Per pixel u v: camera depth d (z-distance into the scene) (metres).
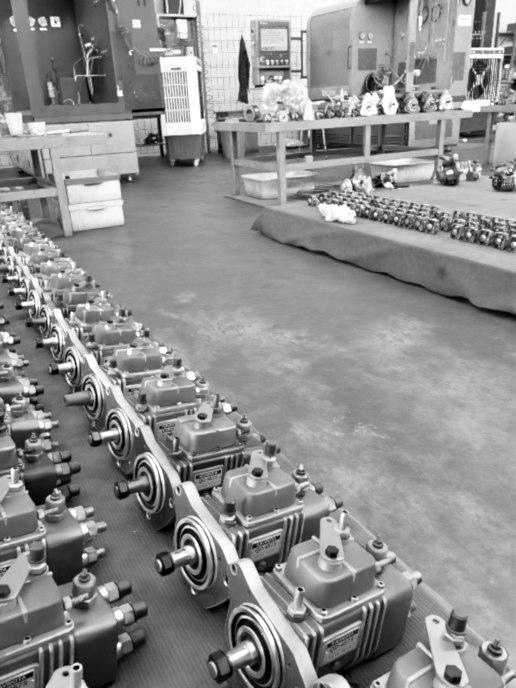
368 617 0.555
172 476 0.738
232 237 3.186
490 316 1.919
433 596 0.682
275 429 1.320
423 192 3.413
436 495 1.081
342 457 1.207
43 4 5.742
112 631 0.567
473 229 2.212
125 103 5.316
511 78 10.818
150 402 0.900
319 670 0.534
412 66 6.375
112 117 5.301
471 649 0.519
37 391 1.086
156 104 5.455
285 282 2.368
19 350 1.428
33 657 0.518
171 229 3.457
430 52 6.878
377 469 1.164
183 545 0.665
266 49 7.463
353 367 1.603
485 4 10.102
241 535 0.629
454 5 6.441
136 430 0.810
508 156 5.186
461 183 3.674
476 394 1.433
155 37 5.255
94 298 1.312
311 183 4.429
